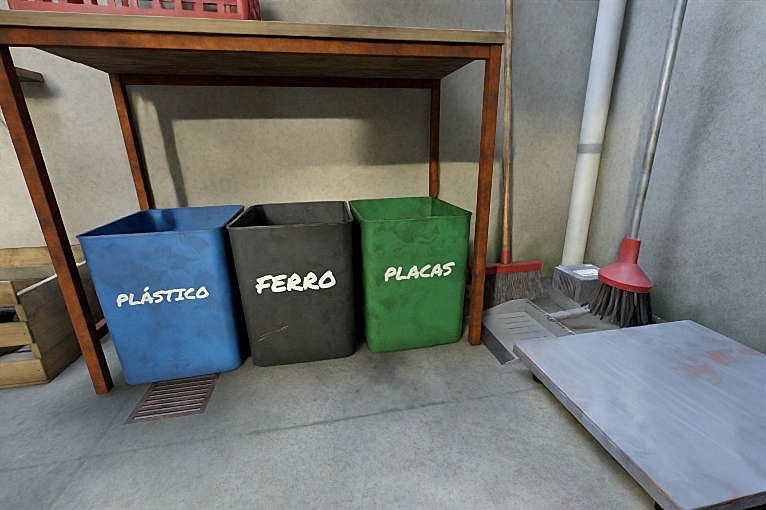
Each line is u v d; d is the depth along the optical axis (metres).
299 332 0.839
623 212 1.161
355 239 0.986
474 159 1.200
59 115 0.939
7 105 0.590
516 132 1.200
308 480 0.563
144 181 1.006
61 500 0.538
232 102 1.009
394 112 1.103
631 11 1.077
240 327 0.858
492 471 0.572
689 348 0.768
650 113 1.041
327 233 0.774
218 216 1.028
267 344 0.834
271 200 1.111
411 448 0.619
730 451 0.512
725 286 0.880
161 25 0.592
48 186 0.649
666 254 1.025
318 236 0.773
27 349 0.937
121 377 0.827
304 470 0.580
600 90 1.126
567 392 0.639
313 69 0.910
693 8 0.904
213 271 0.757
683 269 0.980
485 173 0.792
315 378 0.811
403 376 0.812
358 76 1.011
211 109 1.004
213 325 0.795
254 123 1.036
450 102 1.127
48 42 0.578
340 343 0.869
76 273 0.704
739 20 0.810
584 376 0.682
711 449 0.516
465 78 1.114
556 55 1.148
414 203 1.132
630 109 1.106
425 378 0.804
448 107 1.131
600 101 1.134
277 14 0.966
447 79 1.104
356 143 1.109
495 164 1.220
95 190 1.008
